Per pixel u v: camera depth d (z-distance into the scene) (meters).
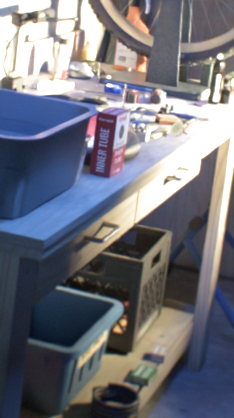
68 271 2.167
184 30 3.400
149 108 3.050
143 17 4.372
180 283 4.390
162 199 2.773
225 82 3.426
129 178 2.303
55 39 3.447
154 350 3.220
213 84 3.206
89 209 2.056
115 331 3.221
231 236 4.243
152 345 3.316
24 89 2.998
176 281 4.406
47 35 3.437
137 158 2.479
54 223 1.946
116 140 2.277
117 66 3.600
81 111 2.212
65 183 2.134
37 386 2.810
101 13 3.394
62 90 3.116
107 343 3.232
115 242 3.525
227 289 4.393
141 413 3.290
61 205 2.056
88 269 4.268
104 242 2.222
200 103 3.216
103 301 3.104
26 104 2.251
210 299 3.593
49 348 2.754
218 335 3.931
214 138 3.229
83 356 2.865
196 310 3.584
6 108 2.264
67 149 2.089
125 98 3.148
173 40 3.303
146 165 2.427
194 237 4.507
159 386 3.477
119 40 3.389
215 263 3.571
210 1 4.357
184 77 3.420
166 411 3.323
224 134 3.355
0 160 1.897
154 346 3.310
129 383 3.050
